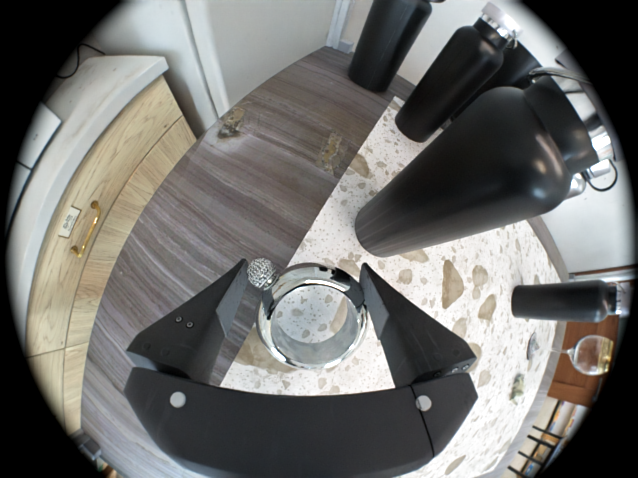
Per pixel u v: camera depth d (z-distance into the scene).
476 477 0.186
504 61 0.122
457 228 0.101
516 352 0.258
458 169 0.077
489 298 0.258
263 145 0.232
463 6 0.185
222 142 0.223
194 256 0.194
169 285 0.182
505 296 0.268
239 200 0.214
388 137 0.270
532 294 0.224
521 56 0.094
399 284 0.229
